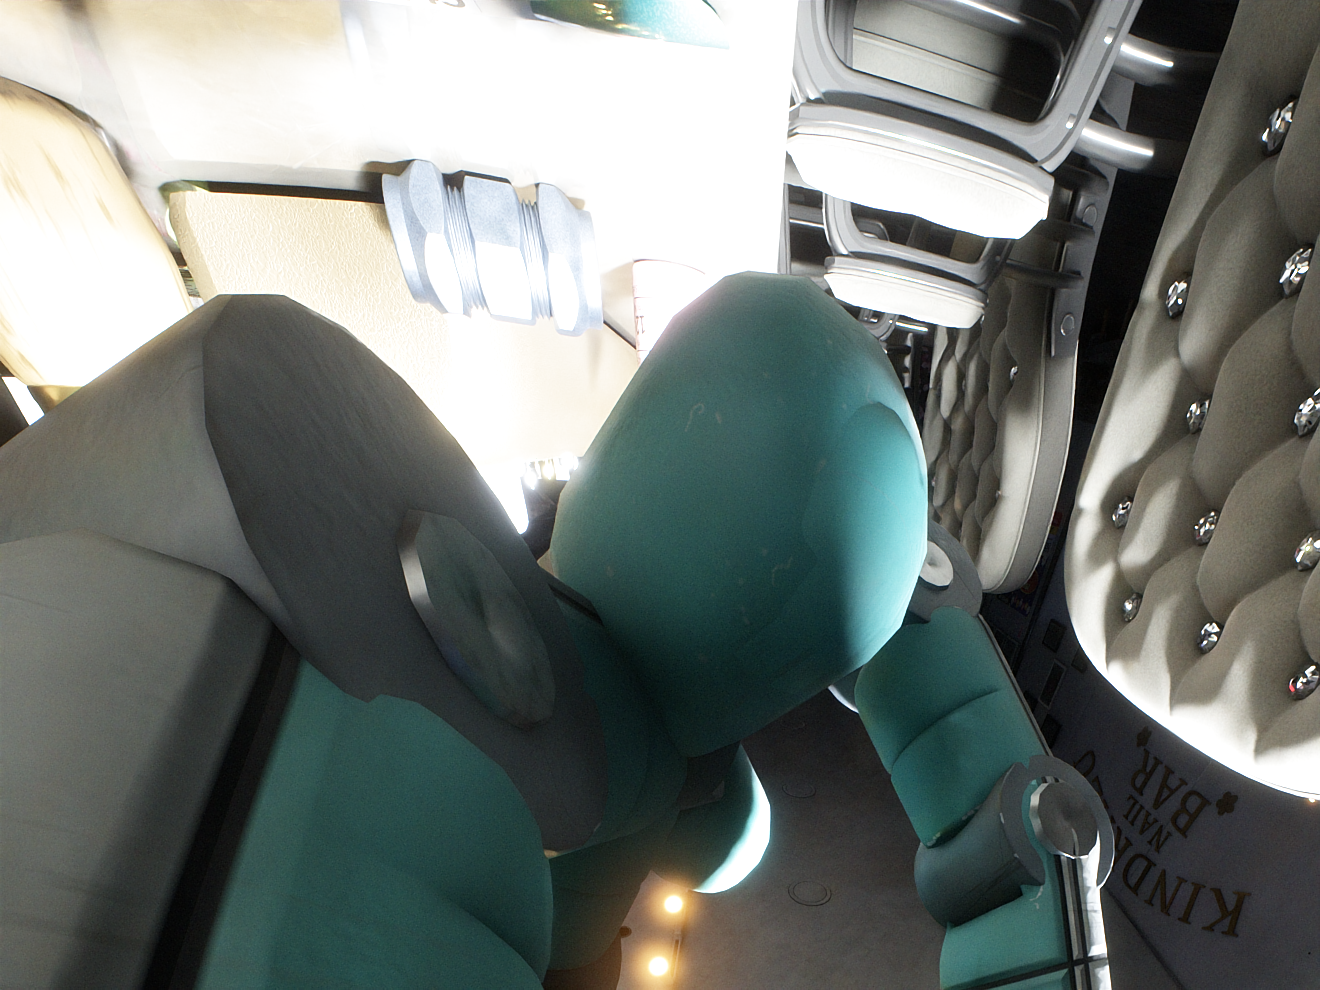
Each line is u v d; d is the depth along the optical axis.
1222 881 2.287
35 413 0.412
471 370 0.157
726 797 0.057
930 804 0.058
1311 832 1.900
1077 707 3.363
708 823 0.057
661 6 0.060
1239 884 2.203
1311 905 1.899
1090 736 3.230
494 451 0.181
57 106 0.083
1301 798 1.937
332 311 0.142
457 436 0.169
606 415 0.274
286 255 0.132
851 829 3.184
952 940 0.063
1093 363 2.835
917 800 0.060
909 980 2.323
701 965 2.238
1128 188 1.487
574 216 0.124
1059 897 0.052
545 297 0.133
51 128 0.081
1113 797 3.016
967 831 0.057
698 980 2.176
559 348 0.198
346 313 0.143
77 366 0.100
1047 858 0.053
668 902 2.248
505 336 0.158
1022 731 0.055
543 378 0.187
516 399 0.172
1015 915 0.053
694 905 2.510
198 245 0.128
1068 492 3.440
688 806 0.051
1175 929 2.551
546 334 0.185
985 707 0.054
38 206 0.084
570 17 0.061
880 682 0.057
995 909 0.057
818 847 2.998
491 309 0.131
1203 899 2.388
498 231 0.119
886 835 3.183
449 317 0.135
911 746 0.058
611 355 0.269
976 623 0.056
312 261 0.134
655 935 2.334
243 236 0.128
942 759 0.056
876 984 2.282
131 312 0.100
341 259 0.134
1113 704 3.015
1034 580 3.889
